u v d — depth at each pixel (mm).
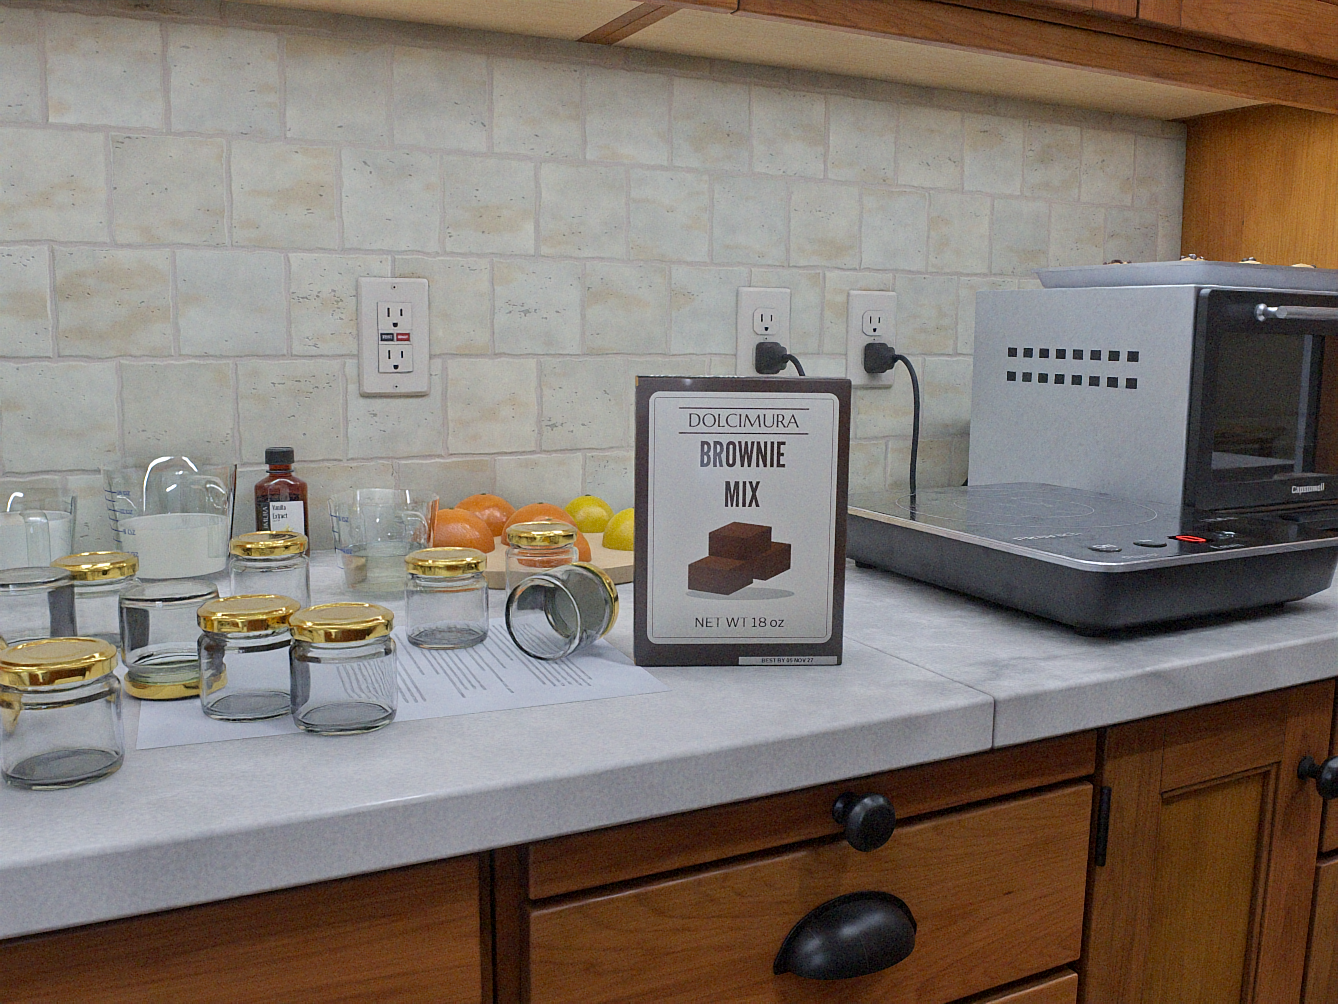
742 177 1294
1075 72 1294
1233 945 900
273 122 1067
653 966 644
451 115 1140
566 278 1217
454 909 585
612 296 1243
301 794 541
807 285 1350
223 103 1046
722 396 732
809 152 1328
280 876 518
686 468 737
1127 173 1555
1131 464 1148
